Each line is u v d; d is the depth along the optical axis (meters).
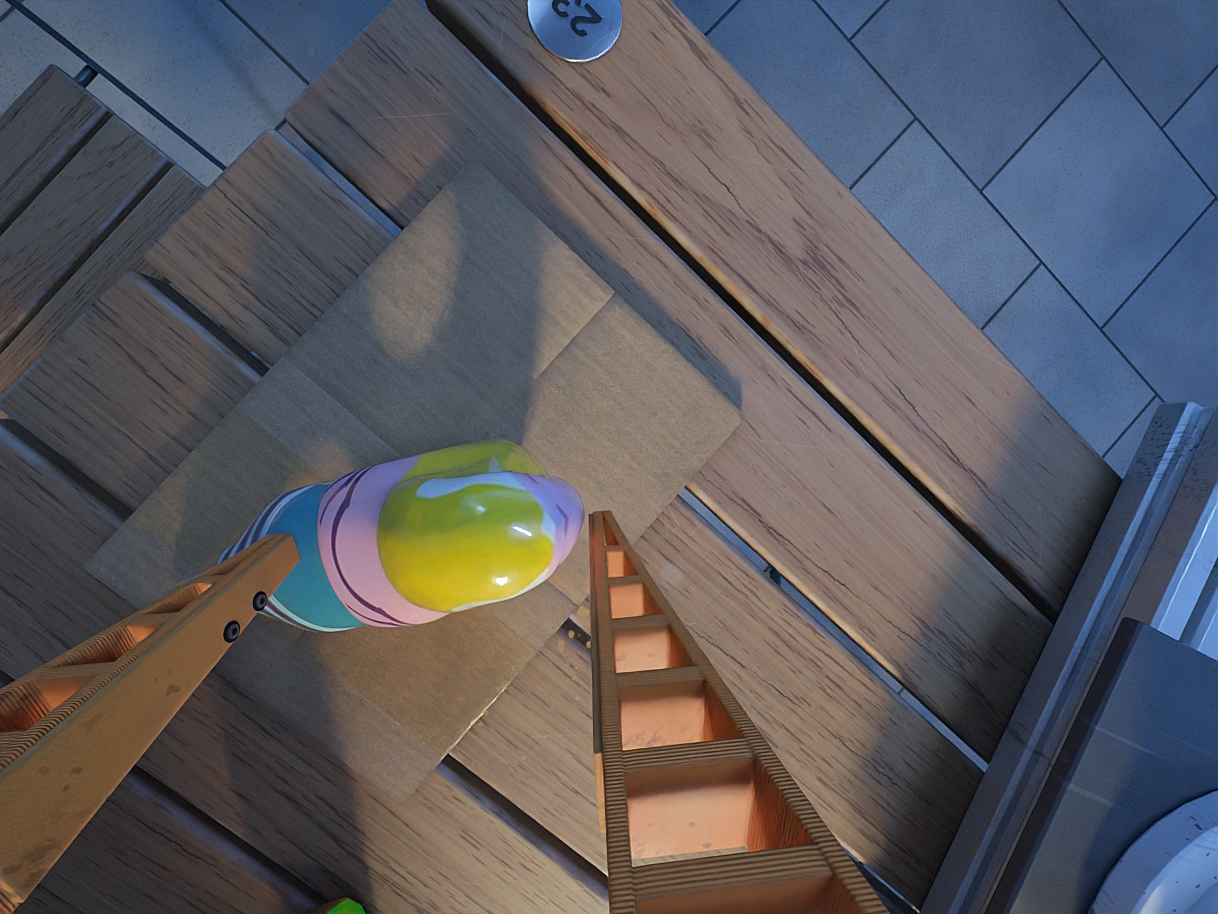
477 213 0.155
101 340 0.148
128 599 0.148
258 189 0.152
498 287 0.157
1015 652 0.189
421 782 0.160
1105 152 0.996
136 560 0.148
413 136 0.156
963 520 0.186
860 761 0.183
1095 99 0.989
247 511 0.151
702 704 0.060
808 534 0.177
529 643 0.162
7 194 0.381
